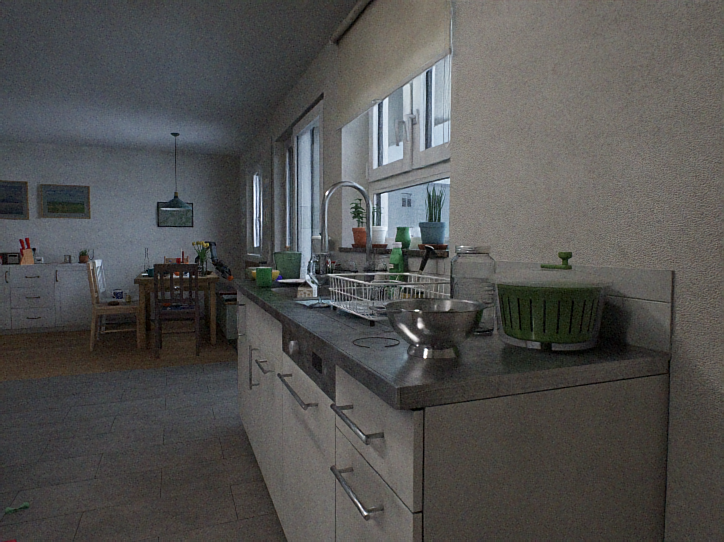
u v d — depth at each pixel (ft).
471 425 2.619
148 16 8.878
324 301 6.061
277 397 5.849
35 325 19.452
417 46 6.244
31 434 9.288
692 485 3.059
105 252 21.431
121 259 21.678
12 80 12.425
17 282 19.158
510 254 4.678
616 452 3.031
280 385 5.669
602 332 3.653
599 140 3.682
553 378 2.814
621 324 3.498
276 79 12.298
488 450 2.668
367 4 7.857
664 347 3.192
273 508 6.729
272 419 6.179
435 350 3.049
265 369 6.604
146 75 12.027
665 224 3.199
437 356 3.035
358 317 4.785
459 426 2.591
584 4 3.794
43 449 8.619
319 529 4.196
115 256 21.584
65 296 19.811
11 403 11.062
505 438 2.707
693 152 3.019
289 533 5.339
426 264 6.187
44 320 19.558
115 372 13.707
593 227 3.748
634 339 3.400
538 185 4.304
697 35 2.984
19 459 8.221
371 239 7.451
